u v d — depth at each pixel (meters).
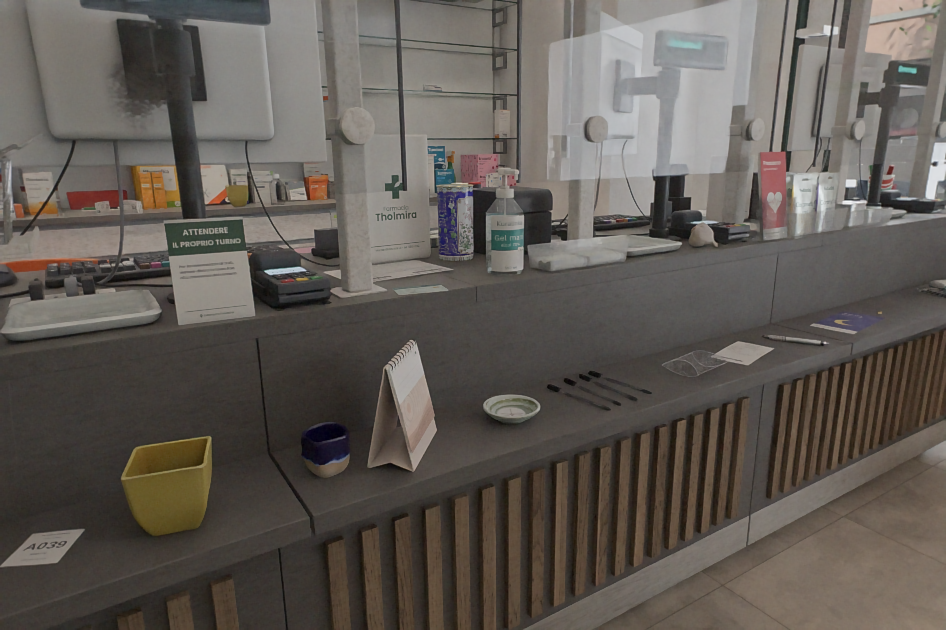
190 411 0.866
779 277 1.564
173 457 0.784
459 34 3.522
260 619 0.991
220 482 0.858
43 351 0.759
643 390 1.146
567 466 1.277
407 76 3.409
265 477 0.869
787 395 1.677
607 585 1.451
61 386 0.778
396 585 1.113
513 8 3.518
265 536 0.748
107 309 0.915
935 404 2.230
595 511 1.367
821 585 1.701
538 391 1.161
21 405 0.760
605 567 1.412
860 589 1.685
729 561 1.799
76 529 0.757
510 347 1.148
